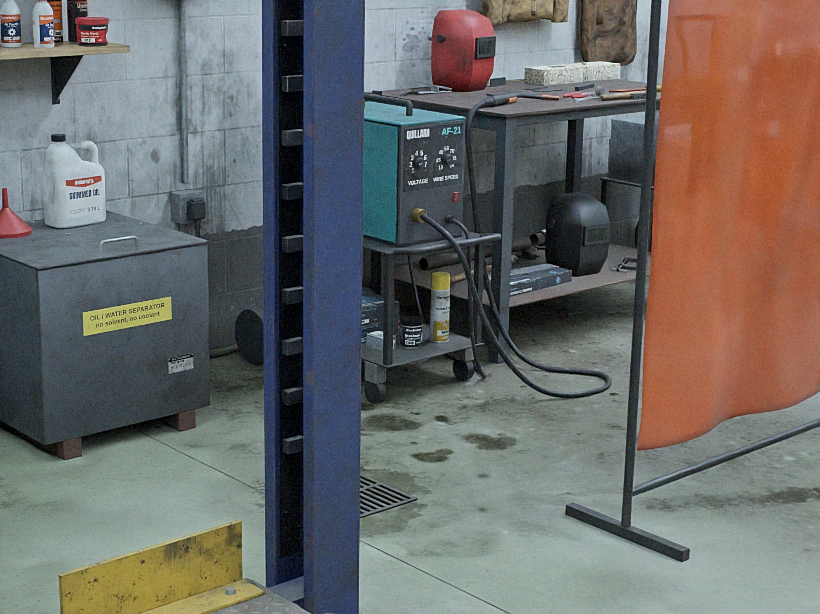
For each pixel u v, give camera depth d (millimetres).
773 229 4078
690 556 3789
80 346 4317
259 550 3779
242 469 4321
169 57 5113
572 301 6250
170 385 4558
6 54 4451
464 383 5144
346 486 3129
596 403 4960
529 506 4092
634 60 6743
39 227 4695
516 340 5669
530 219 6493
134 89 5046
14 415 4422
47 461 4350
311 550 3109
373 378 4877
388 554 3777
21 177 4831
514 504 4104
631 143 6409
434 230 4893
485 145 6218
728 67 3765
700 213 3818
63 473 4261
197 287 4552
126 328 4410
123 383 4442
